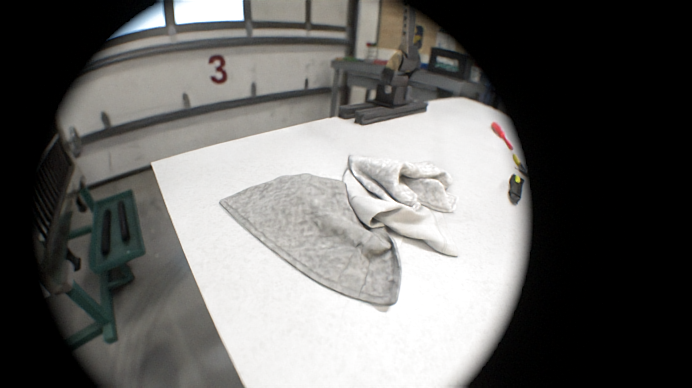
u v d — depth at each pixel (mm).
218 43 1891
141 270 1256
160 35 1635
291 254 287
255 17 1962
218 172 473
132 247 1073
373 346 201
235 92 2303
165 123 2087
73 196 1075
